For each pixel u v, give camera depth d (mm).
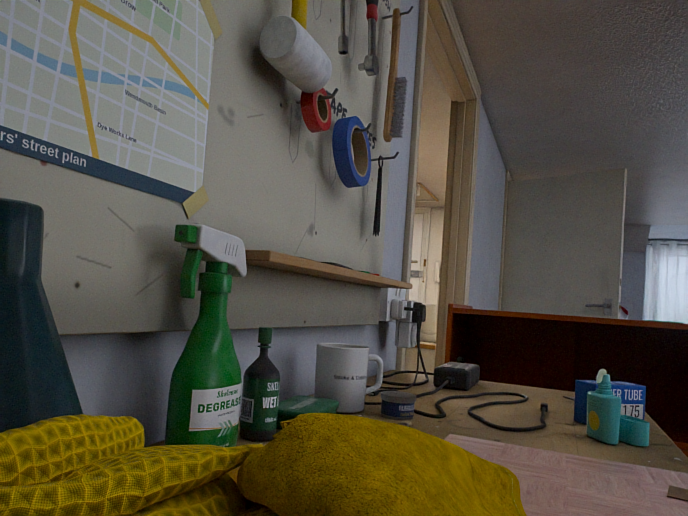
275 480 239
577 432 752
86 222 427
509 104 2528
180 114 522
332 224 882
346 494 215
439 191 4497
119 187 457
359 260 1008
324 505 217
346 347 841
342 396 762
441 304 2331
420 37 1421
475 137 2340
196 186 550
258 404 584
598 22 1780
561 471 549
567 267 3389
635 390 813
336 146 810
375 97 1047
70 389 315
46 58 386
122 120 455
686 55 1955
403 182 1368
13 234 301
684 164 3264
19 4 366
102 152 437
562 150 3162
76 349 462
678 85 2202
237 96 613
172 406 488
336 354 765
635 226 5383
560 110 2556
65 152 405
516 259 3637
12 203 301
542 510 434
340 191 906
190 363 490
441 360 2313
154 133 491
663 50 1931
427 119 2808
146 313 494
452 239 2320
